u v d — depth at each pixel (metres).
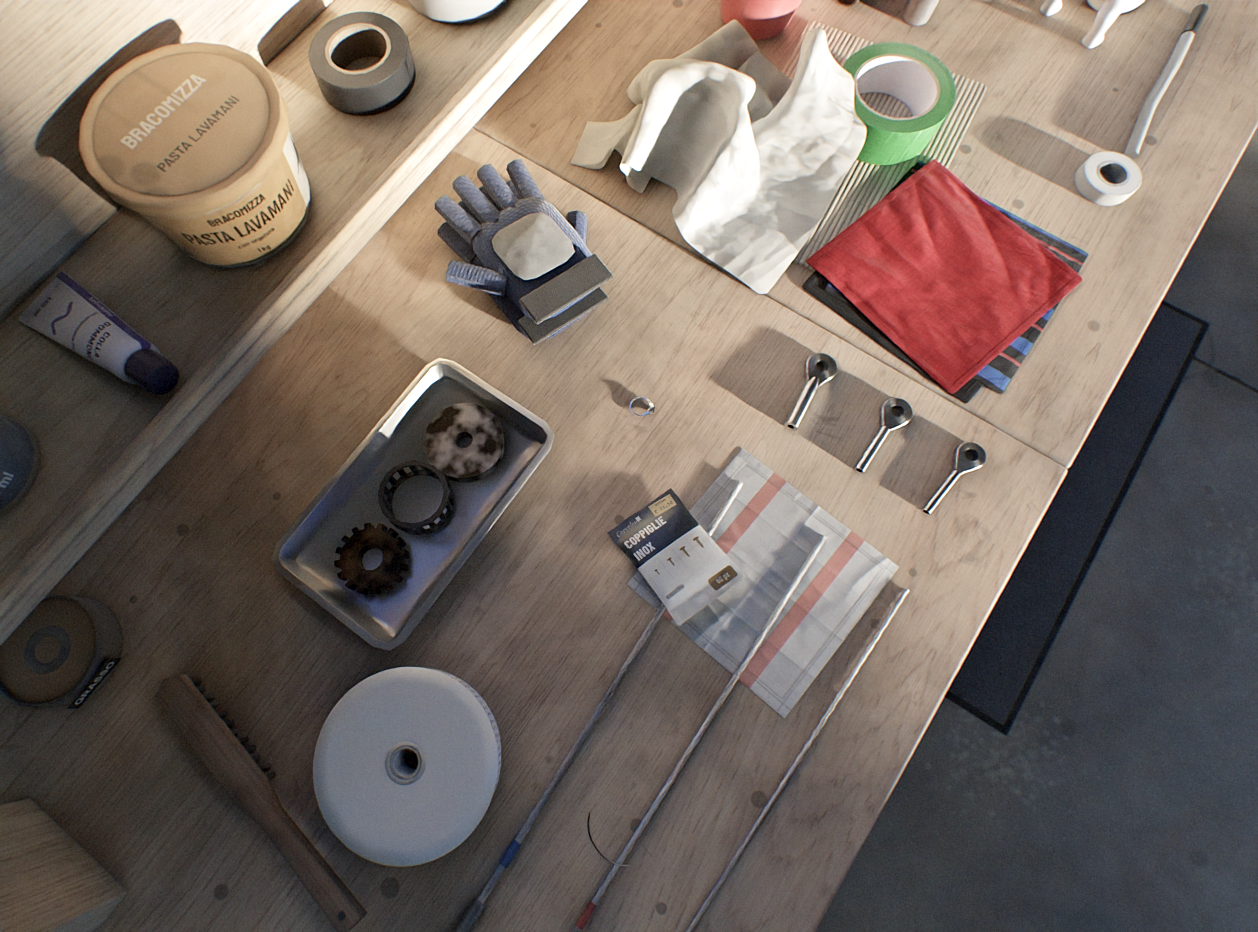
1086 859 1.312
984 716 1.388
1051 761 1.362
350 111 0.485
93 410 0.429
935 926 1.288
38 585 0.403
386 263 0.704
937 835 1.331
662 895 0.533
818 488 0.622
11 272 0.437
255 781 0.535
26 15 0.365
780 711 0.568
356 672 0.589
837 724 0.564
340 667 0.590
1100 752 1.364
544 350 0.670
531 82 0.765
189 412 0.426
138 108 0.399
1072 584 1.454
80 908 0.497
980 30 0.765
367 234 0.472
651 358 0.664
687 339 0.668
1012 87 0.742
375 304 0.691
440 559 0.613
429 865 0.544
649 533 0.605
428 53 0.503
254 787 0.534
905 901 1.301
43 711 0.588
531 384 0.660
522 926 0.530
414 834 0.515
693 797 0.552
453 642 0.593
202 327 0.444
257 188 0.399
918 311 0.664
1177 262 0.675
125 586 0.617
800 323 0.669
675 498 0.617
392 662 0.590
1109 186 0.685
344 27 0.480
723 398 0.650
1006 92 0.740
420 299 0.691
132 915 0.541
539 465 0.637
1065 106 0.732
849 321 0.667
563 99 0.757
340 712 0.542
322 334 0.683
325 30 0.480
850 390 0.648
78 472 0.418
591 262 0.642
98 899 0.516
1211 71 0.739
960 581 0.594
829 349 0.660
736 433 0.639
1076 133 0.722
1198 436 1.542
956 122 0.726
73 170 0.433
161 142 0.392
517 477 0.630
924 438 0.632
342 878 0.544
